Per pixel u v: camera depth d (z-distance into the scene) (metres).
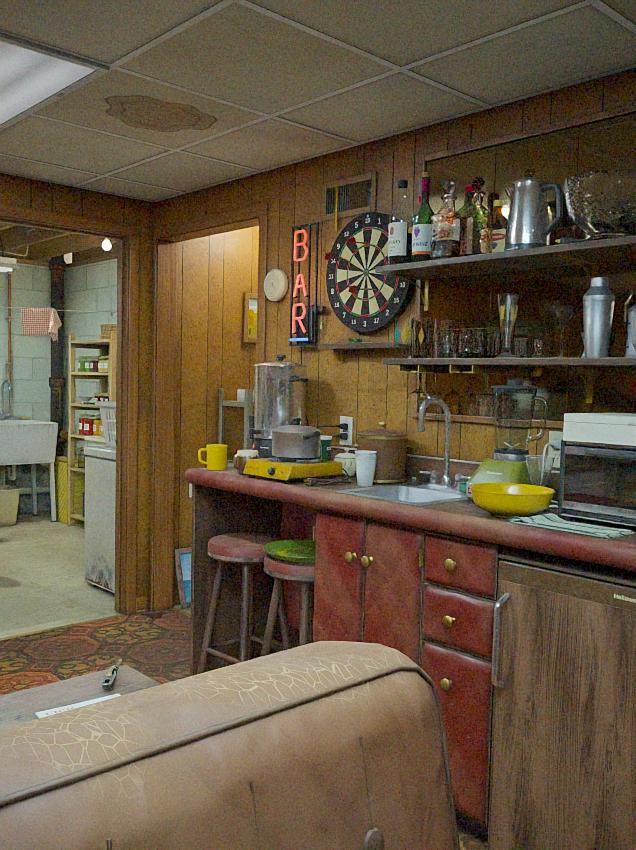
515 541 1.989
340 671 0.734
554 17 1.999
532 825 2.010
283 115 2.790
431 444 2.880
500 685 2.039
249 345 4.715
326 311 3.267
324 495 2.509
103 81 2.507
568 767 1.932
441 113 2.729
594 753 1.880
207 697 0.659
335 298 3.168
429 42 2.162
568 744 1.930
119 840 0.536
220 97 2.624
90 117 2.860
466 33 2.101
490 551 2.093
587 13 1.973
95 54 2.298
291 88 2.527
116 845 0.534
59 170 3.615
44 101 2.665
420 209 2.611
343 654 0.770
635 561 1.762
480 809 2.136
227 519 3.235
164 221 4.151
